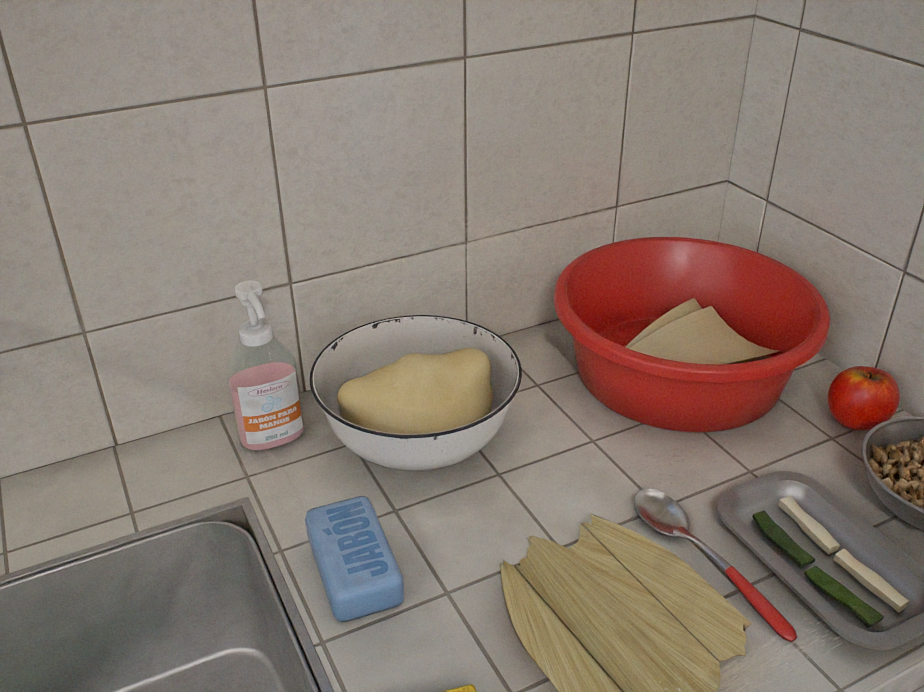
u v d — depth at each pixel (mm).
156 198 795
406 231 935
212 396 925
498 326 1061
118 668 847
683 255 1059
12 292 777
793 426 915
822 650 682
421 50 841
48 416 851
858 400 877
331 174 862
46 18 685
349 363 925
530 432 911
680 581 710
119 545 783
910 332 925
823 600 701
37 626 779
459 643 692
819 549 769
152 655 859
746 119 1059
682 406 879
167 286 842
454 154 915
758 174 1065
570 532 791
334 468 867
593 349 876
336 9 785
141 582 808
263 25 763
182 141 781
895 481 802
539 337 1063
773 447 888
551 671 643
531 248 1025
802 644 687
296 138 828
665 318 1035
